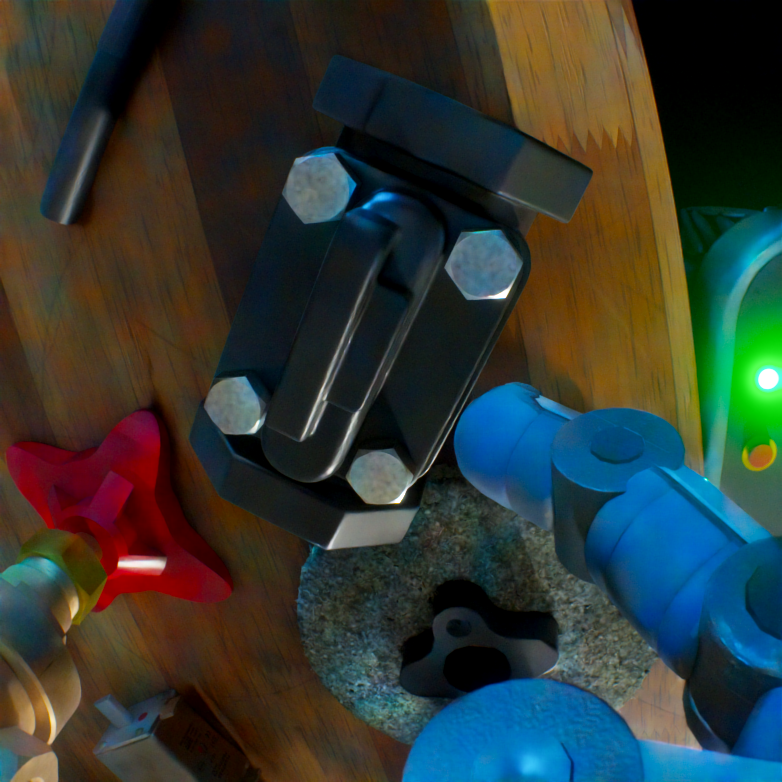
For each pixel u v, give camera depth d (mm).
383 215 118
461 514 203
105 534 211
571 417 97
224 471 154
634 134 168
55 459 224
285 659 249
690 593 68
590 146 172
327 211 126
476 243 124
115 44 167
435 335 137
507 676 209
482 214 131
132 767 251
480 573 209
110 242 203
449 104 119
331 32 172
